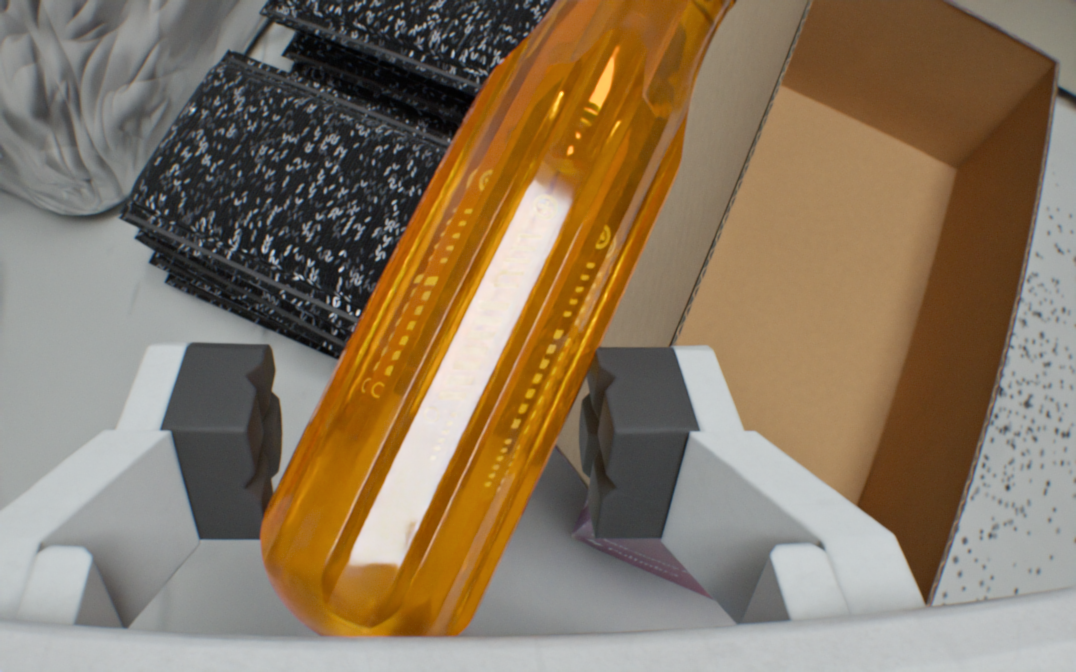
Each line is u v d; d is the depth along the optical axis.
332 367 0.404
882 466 0.386
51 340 0.399
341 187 0.341
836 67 0.426
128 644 0.059
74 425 0.388
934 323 0.398
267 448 0.105
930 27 0.371
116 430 0.087
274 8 0.375
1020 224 0.335
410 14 0.366
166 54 0.361
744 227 0.434
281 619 0.370
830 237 0.436
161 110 0.384
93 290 0.408
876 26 0.387
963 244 0.399
